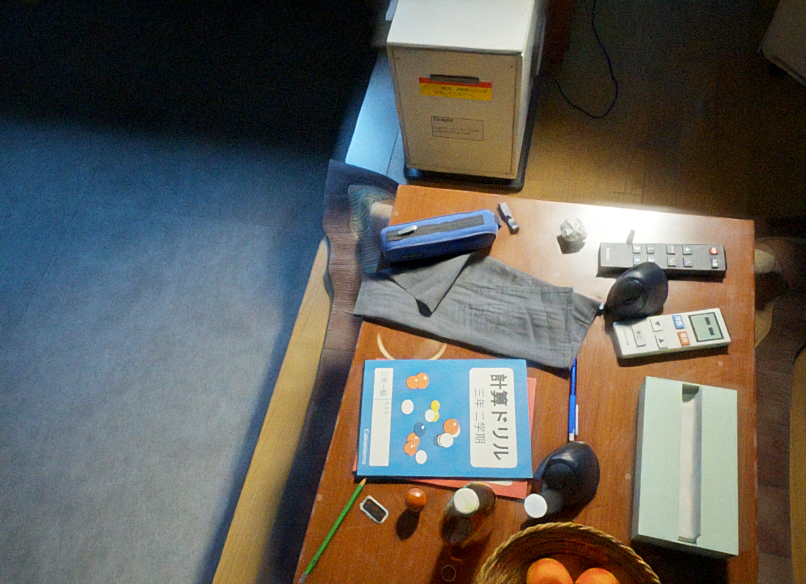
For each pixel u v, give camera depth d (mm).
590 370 1052
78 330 1945
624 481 974
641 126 1724
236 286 1957
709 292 1090
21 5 2605
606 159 1691
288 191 2092
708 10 1872
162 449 1759
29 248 2093
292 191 2090
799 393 1386
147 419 1801
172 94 2325
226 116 2256
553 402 1035
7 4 2615
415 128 1561
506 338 1086
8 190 2206
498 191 1683
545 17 1584
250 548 1362
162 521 1677
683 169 1653
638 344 1042
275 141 2187
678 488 915
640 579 875
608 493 969
